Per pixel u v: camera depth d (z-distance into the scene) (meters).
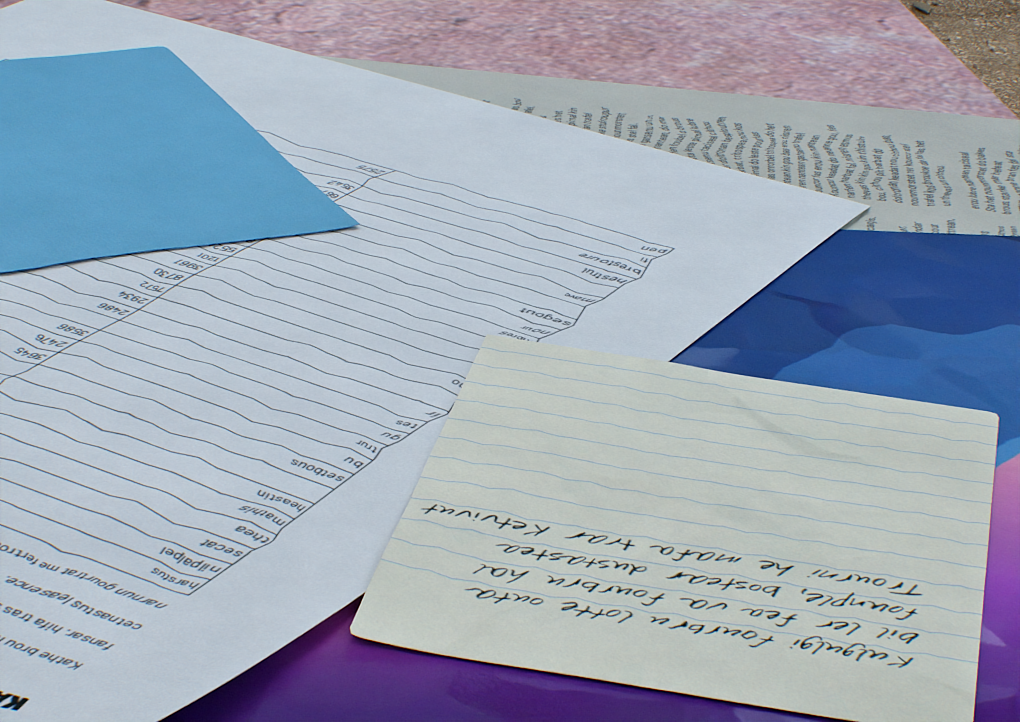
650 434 0.510
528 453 0.498
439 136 0.632
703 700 0.435
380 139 0.628
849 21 0.726
